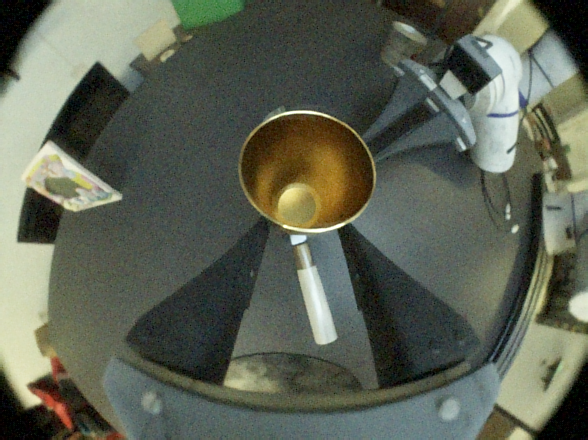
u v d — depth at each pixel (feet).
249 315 0.746
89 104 0.932
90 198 0.710
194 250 0.779
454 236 0.778
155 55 1.306
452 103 0.390
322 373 0.702
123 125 0.875
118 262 0.770
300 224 0.611
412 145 0.466
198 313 0.176
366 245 0.302
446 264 0.762
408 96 0.442
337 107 0.858
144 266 0.769
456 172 0.820
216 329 0.171
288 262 0.773
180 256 0.776
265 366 0.709
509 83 0.246
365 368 0.707
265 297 0.756
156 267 0.769
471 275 0.750
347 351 0.722
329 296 0.755
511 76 0.223
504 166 0.563
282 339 0.733
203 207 0.801
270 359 0.714
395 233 0.783
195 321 0.165
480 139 0.601
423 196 0.803
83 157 1.222
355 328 0.736
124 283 0.756
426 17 2.677
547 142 1.037
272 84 0.879
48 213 0.960
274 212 0.603
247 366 0.708
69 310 0.713
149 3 0.787
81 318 0.713
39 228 0.851
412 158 0.826
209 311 0.182
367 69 0.901
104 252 0.776
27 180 0.295
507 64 0.200
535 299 0.568
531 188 0.819
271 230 0.788
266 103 0.862
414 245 0.776
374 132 0.496
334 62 0.905
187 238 0.785
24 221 0.589
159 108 0.878
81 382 0.600
